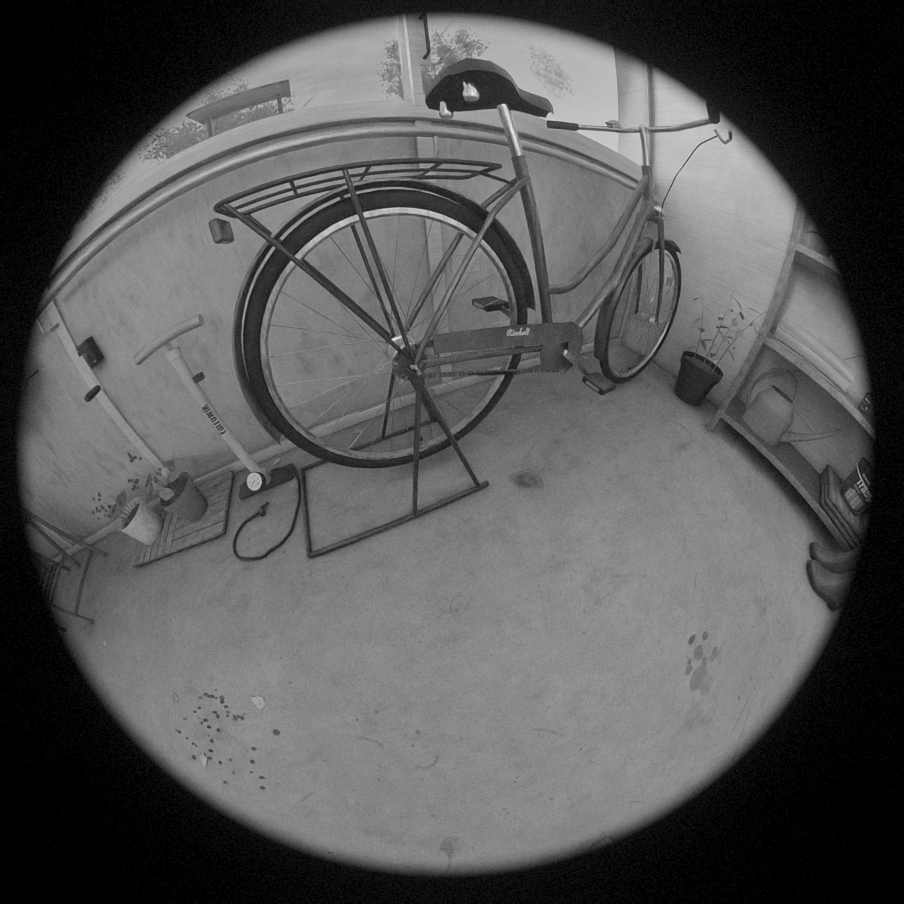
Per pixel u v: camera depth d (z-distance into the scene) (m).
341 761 0.251
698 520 0.545
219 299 0.489
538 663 0.396
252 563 0.578
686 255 0.739
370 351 0.831
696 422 0.839
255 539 0.634
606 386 0.691
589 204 0.707
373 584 0.549
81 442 0.368
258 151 0.245
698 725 0.181
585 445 0.807
